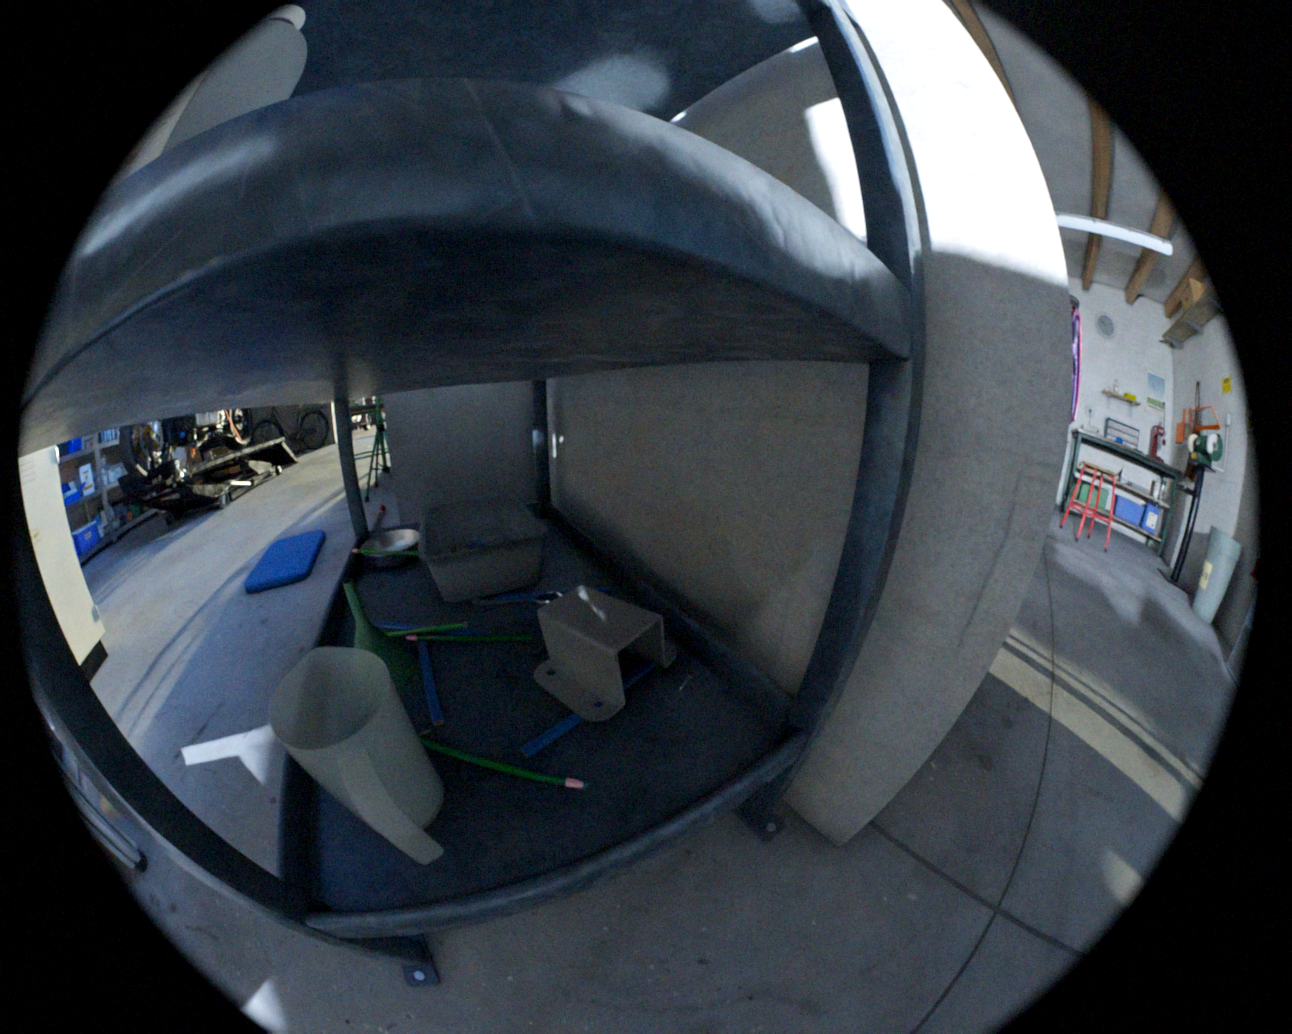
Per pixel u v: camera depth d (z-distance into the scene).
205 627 0.477
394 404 0.770
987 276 0.113
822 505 0.279
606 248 0.062
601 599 0.379
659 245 0.063
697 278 0.081
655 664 0.393
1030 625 0.564
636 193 0.056
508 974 0.135
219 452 2.656
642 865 0.282
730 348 0.213
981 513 0.161
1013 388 0.125
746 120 0.203
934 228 0.129
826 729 0.294
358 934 0.071
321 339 0.090
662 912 0.224
